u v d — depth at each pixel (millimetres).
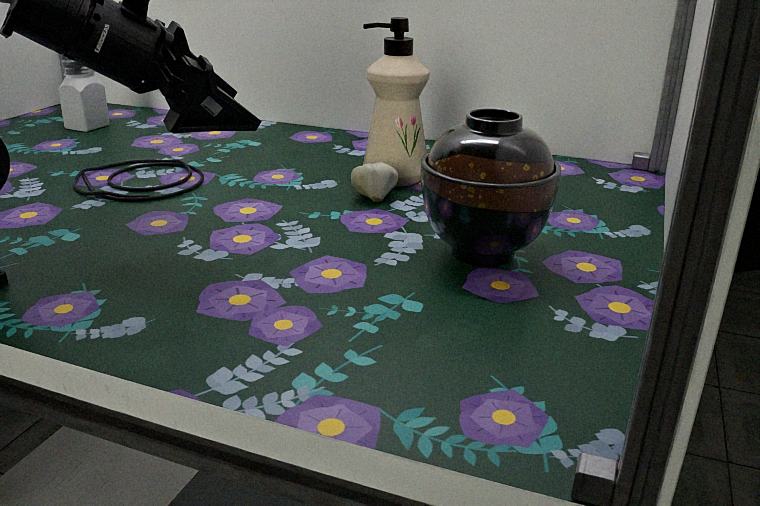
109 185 753
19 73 1018
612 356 463
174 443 458
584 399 419
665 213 684
